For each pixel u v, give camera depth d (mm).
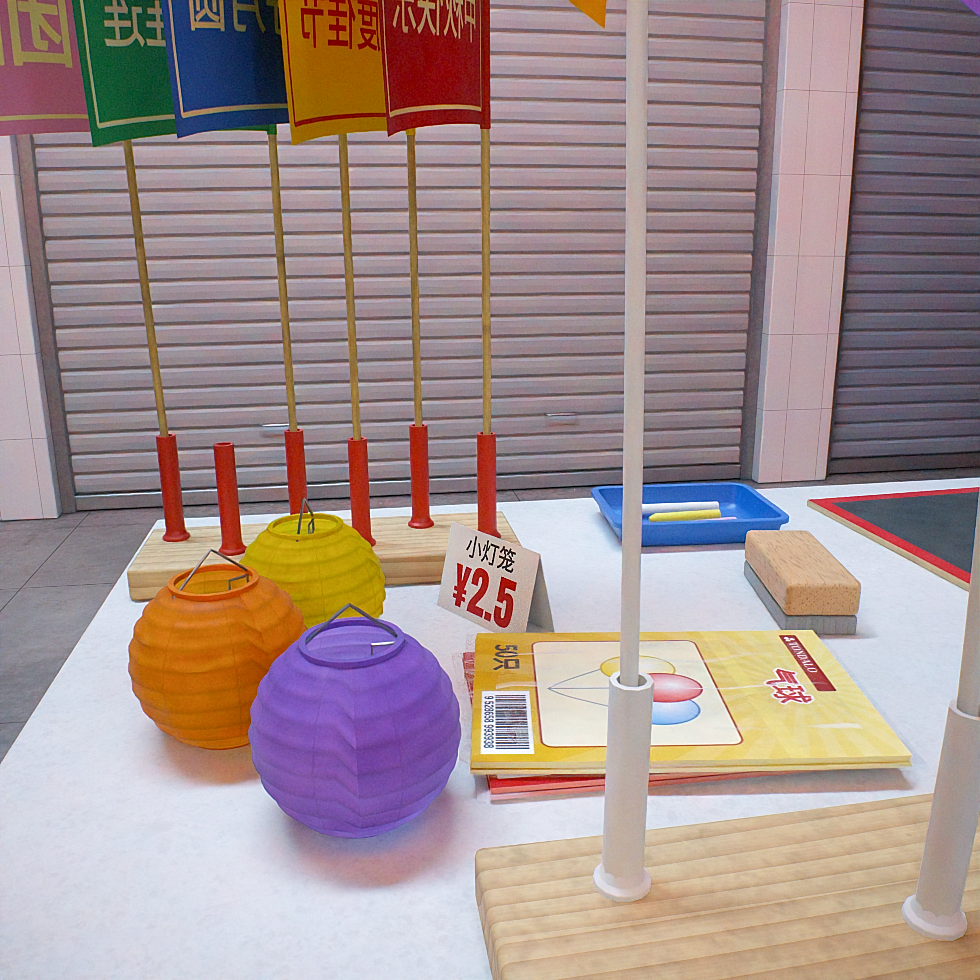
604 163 3269
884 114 3392
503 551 531
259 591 405
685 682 440
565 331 3415
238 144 3065
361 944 295
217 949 292
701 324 3491
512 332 3384
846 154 3310
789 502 789
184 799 373
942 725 425
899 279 3573
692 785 382
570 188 3281
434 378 3391
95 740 417
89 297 3111
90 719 436
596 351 3456
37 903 311
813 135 3272
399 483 3458
